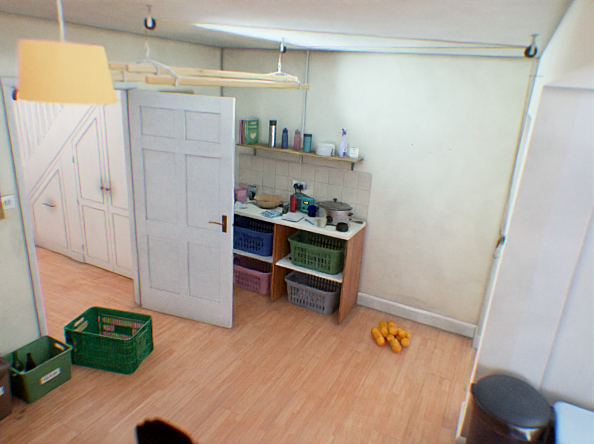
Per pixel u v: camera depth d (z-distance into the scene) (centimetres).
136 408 281.0
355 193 403.1
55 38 277.8
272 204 417.5
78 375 307.4
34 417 268.4
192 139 332.9
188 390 300.0
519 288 220.9
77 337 311.7
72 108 424.7
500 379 222.7
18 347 297.3
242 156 451.7
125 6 194.5
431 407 299.2
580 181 196.2
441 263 383.2
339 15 179.4
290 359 340.6
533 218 209.3
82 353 315.6
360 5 153.5
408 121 364.1
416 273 396.6
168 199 356.1
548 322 218.7
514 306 224.4
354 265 400.0
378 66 363.6
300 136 415.0
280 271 427.2
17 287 288.1
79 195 456.4
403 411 293.8
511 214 216.5
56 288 424.8
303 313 409.2
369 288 423.6
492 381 221.5
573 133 192.7
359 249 404.7
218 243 352.5
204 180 340.5
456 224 368.0
